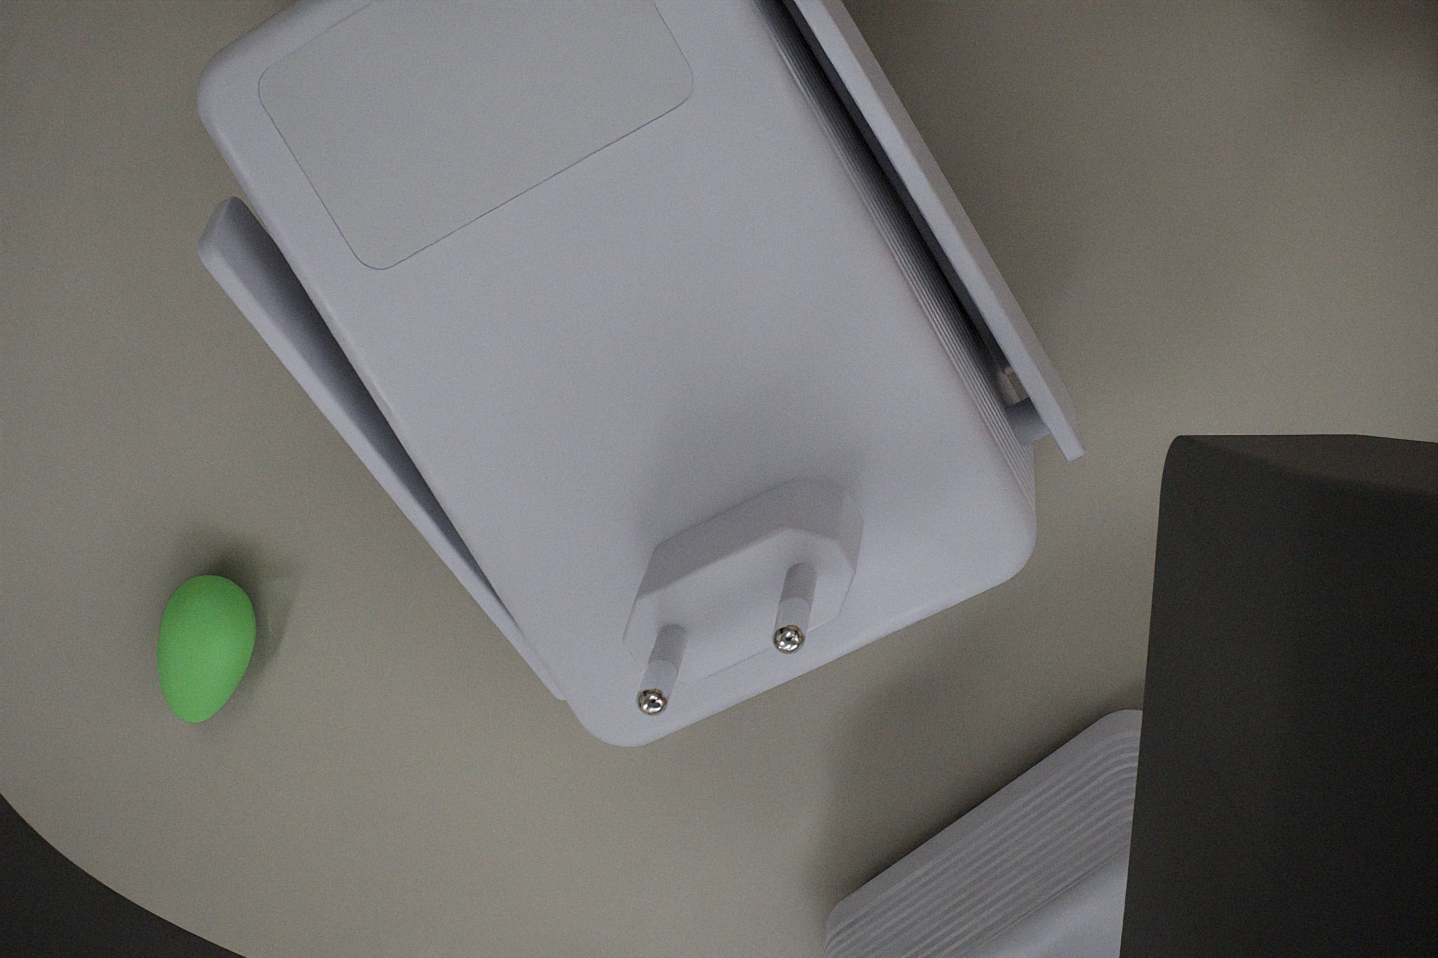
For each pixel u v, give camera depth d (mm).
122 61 305
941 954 307
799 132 252
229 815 359
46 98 308
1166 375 307
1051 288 304
